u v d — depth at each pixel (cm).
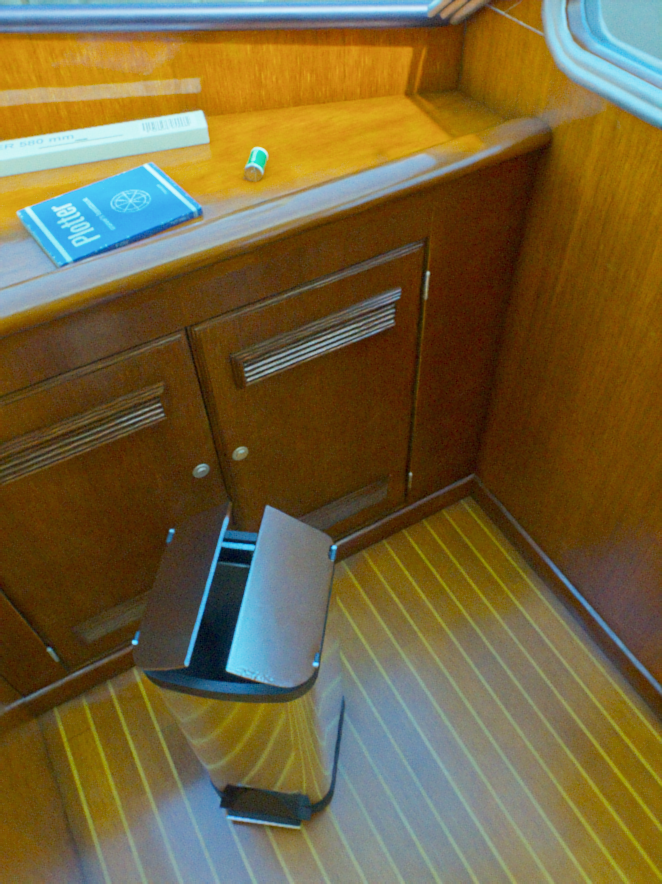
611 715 140.8
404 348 124.6
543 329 124.9
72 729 142.3
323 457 134.8
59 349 89.8
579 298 113.5
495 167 105.1
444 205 106.1
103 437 102.3
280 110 116.1
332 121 113.2
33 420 95.2
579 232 107.6
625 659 142.2
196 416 110.2
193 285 93.0
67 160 106.4
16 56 104.1
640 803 130.7
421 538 167.9
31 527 108.7
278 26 105.9
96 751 139.5
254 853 127.5
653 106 87.5
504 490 161.1
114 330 91.9
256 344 106.0
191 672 111.8
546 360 127.7
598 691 143.9
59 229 94.4
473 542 166.8
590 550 139.8
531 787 132.9
